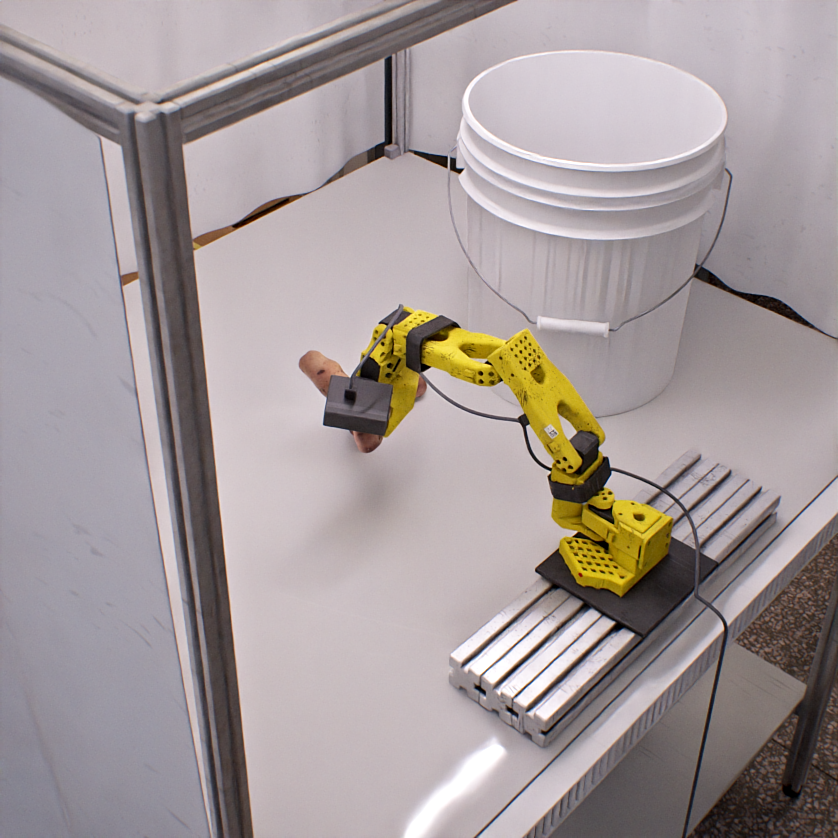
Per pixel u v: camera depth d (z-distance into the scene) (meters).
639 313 1.602
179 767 0.850
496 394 1.722
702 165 1.528
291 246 1.994
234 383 1.728
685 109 1.669
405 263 1.963
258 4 1.910
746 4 1.734
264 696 1.330
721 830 2.199
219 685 0.805
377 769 1.264
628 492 1.579
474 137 1.555
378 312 1.862
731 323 1.859
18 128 0.624
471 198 1.614
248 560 1.478
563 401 1.374
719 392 1.735
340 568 1.471
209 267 1.944
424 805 1.234
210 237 2.545
